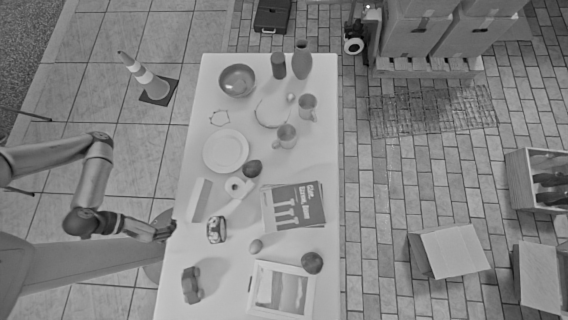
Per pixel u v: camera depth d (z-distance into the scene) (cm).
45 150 62.7
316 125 99.9
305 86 105.7
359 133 176.3
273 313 79.2
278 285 82.0
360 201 161.7
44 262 68.1
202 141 100.9
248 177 89.7
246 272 84.8
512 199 154.7
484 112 173.7
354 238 155.1
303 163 95.4
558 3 199.8
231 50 205.6
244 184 85.3
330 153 95.9
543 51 187.2
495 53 189.2
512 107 175.0
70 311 152.3
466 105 177.5
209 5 222.5
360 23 172.4
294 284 81.8
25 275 59.4
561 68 181.9
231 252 87.1
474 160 165.4
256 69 110.0
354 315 142.4
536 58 185.8
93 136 76.1
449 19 145.7
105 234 60.6
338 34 203.7
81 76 207.0
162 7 225.3
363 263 150.3
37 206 174.6
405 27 152.4
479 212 155.1
